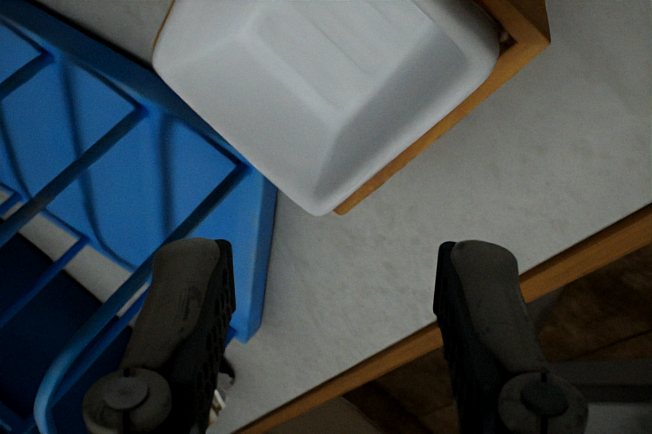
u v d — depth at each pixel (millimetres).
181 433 115
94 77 367
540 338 1635
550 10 239
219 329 129
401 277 374
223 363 564
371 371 452
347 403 2113
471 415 113
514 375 111
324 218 376
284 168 288
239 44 287
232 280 141
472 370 112
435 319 383
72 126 410
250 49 287
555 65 251
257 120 287
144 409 104
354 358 453
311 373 497
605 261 296
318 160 290
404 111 238
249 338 476
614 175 267
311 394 518
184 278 128
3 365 564
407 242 353
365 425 2108
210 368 119
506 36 214
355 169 261
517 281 131
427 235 342
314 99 289
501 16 206
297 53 274
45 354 578
